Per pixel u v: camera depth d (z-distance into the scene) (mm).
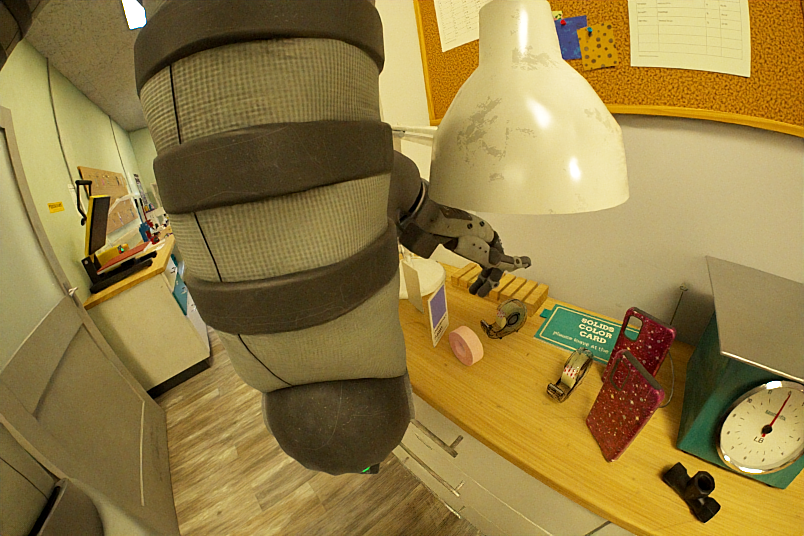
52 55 682
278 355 73
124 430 791
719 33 174
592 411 302
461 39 471
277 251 60
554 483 265
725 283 231
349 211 66
